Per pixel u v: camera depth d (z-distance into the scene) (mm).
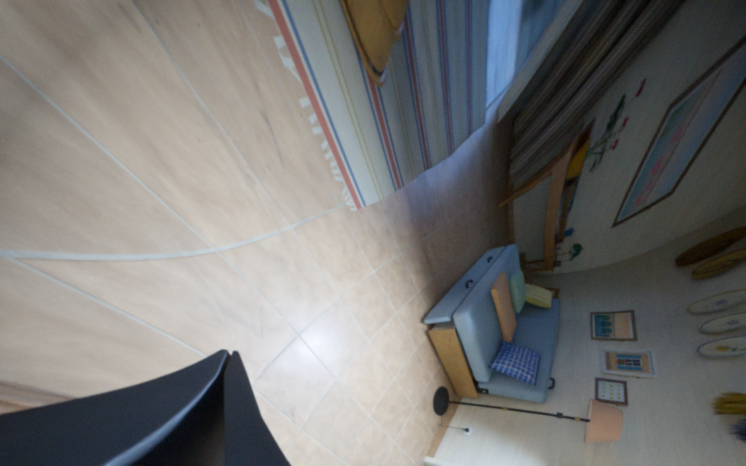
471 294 1603
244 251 700
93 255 560
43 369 538
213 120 682
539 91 2242
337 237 941
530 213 2799
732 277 1955
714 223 2495
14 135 540
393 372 1533
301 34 849
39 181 543
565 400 1859
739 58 2142
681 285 2125
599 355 1987
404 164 1209
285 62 810
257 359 779
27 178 539
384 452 1594
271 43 791
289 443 980
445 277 1820
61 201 550
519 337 2247
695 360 1592
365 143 1012
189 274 626
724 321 1704
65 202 551
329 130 893
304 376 992
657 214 2534
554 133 2299
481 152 1957
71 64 580
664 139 2301
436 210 1520
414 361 1701
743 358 1497
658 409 1471
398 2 942
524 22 2258
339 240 952
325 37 904
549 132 2295
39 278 534
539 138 2329
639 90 2082
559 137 2359
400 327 1498
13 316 525
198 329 639
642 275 2468
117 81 605
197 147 657
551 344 2070
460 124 1623
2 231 524
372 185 1050
